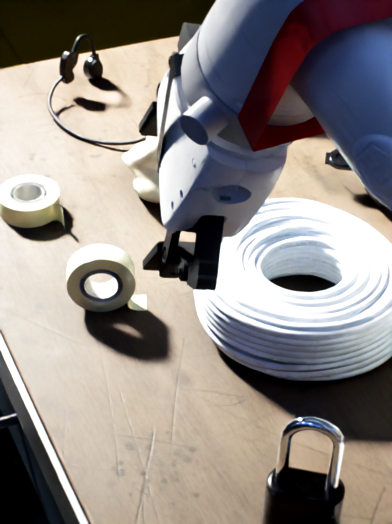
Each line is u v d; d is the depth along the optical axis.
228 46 0.523
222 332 0.868
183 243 0.692
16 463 1.905
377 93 0.468
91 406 0.840
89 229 1.010
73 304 0.930
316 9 0.462
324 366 0.850
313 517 0.732
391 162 0.474
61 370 0.869
